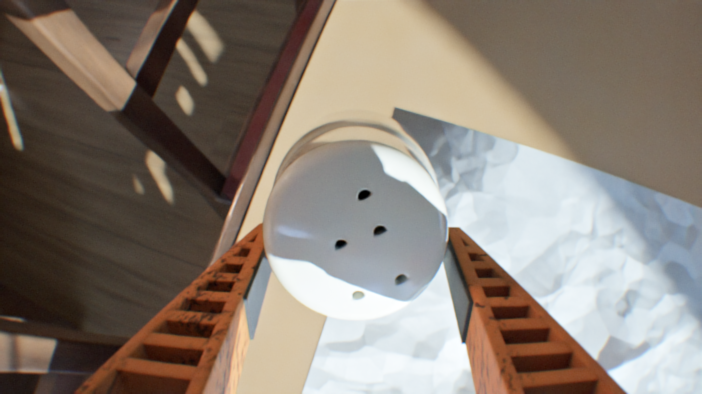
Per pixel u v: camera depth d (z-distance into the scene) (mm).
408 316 218
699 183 238
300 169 100
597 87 259
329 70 263
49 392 276
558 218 232
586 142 247
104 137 1077
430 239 102
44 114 1108
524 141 247
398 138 129
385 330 216
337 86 260
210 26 1178
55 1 244
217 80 1120
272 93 577
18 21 237
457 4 279
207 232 994
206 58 1143
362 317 106
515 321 86
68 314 932
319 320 219
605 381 67
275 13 1186
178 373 71
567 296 219
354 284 103
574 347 77
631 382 203
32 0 226
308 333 217
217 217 1005
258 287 106
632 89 259
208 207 1013
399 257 102
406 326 217
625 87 259
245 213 238
